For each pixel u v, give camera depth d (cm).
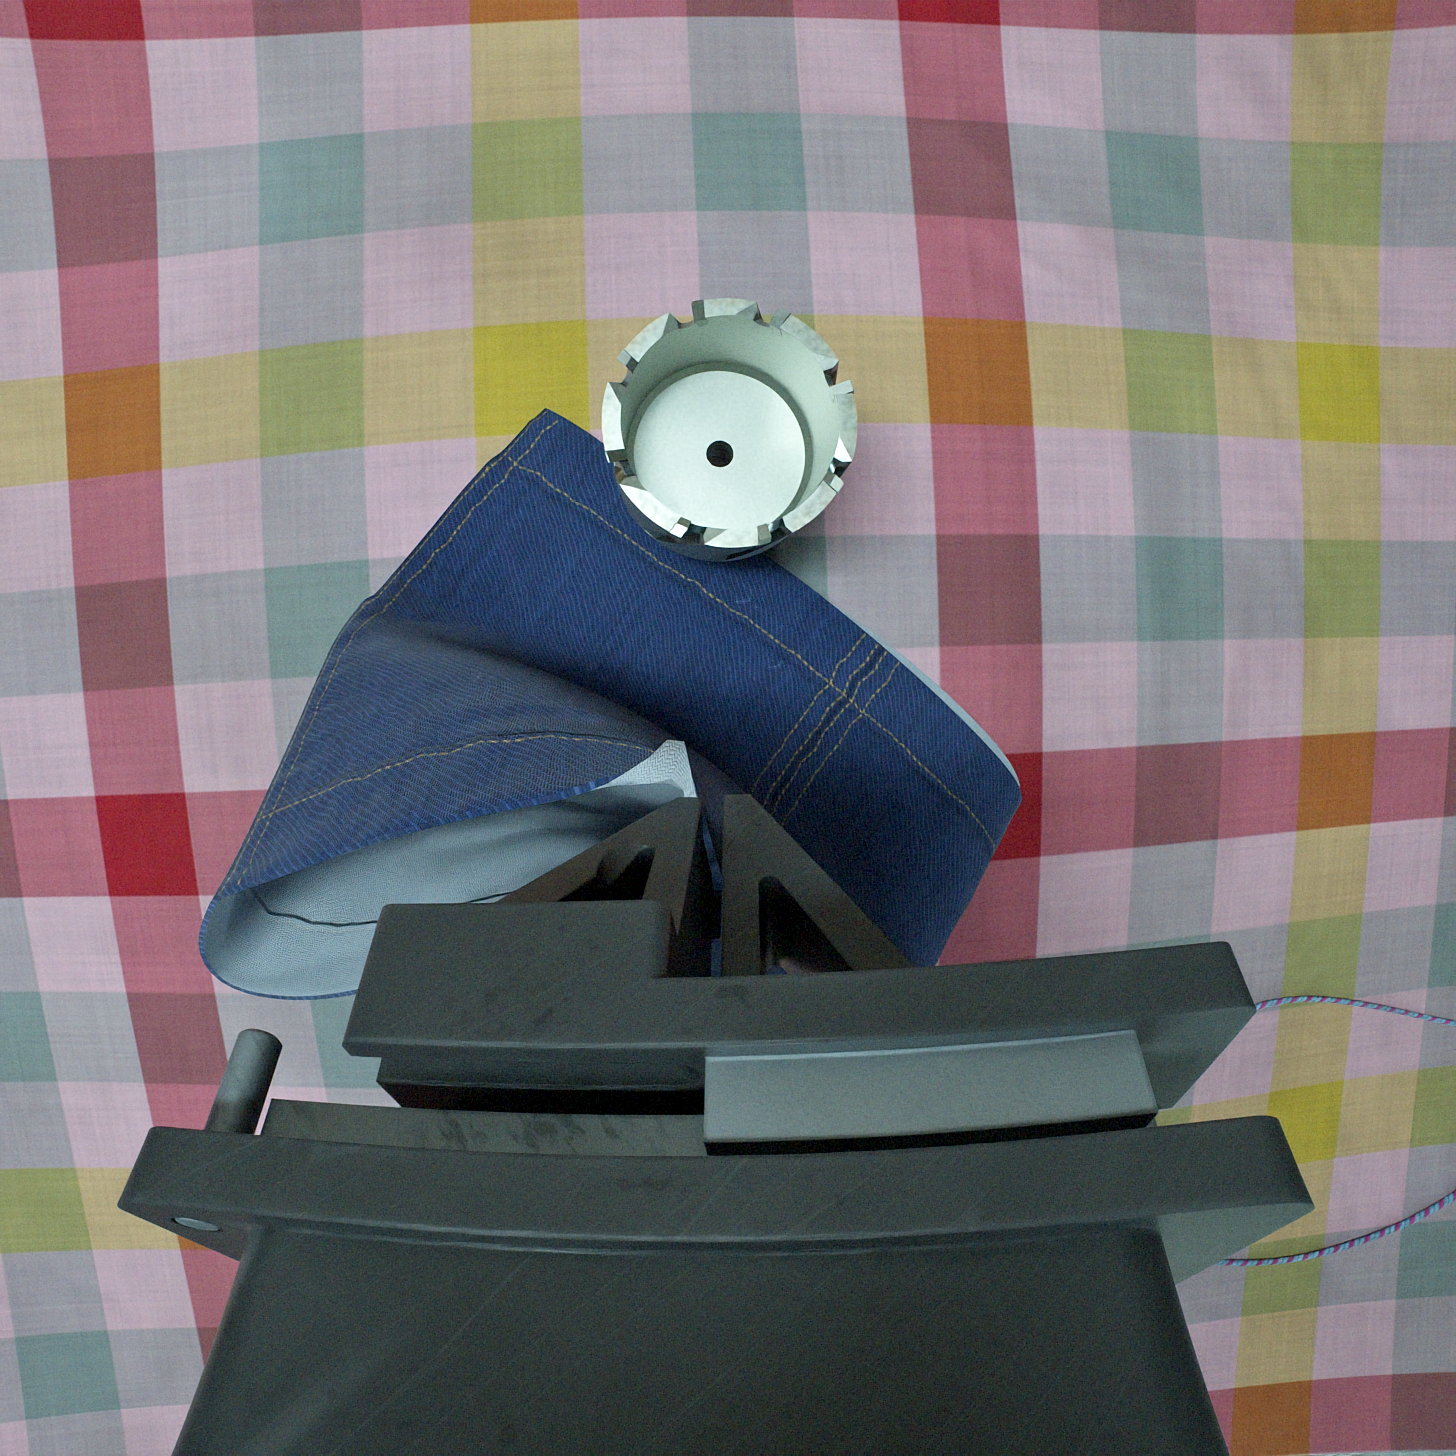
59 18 26.0
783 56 27.3
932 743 29.8
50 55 26.1
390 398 28.1
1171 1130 6.2
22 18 25.9
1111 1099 6.7
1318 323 29.3
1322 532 30.3
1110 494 29.7
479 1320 6.0
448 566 28.0
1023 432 29.3
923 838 29.8
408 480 28.5
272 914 20.1
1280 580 30.4
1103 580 30.0
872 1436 5.2
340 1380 5.7
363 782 16.5
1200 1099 32.8
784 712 29.7
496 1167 6.6
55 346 27.2
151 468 27.9
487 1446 5.4
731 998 7.6
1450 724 31.5
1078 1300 5.7
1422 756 31.6
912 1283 5.9
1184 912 31.7
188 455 28.0
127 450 27.8
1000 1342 5.5
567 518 28.6
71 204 26.7
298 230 27.2
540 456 28.2
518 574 28.6
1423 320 29.5
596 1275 6.2
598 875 10.8
